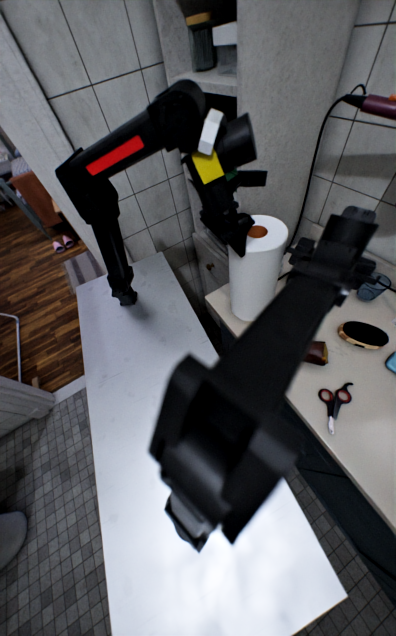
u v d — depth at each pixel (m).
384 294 0.640
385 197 0.567
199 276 1.360
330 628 0.815
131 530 0.419
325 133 0.614
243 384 0.142
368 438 0.454
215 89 0.493
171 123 0.301
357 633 0.799
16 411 1.292
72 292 2.126
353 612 0.827
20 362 1.744
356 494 0.552
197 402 0.177
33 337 1.875
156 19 0.547
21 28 0.477
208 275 1.194
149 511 0.431
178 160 0.831
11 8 0.456
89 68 0.565
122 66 0.592
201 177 0.360
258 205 0.671
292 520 0.393
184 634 0.340
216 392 0.136
